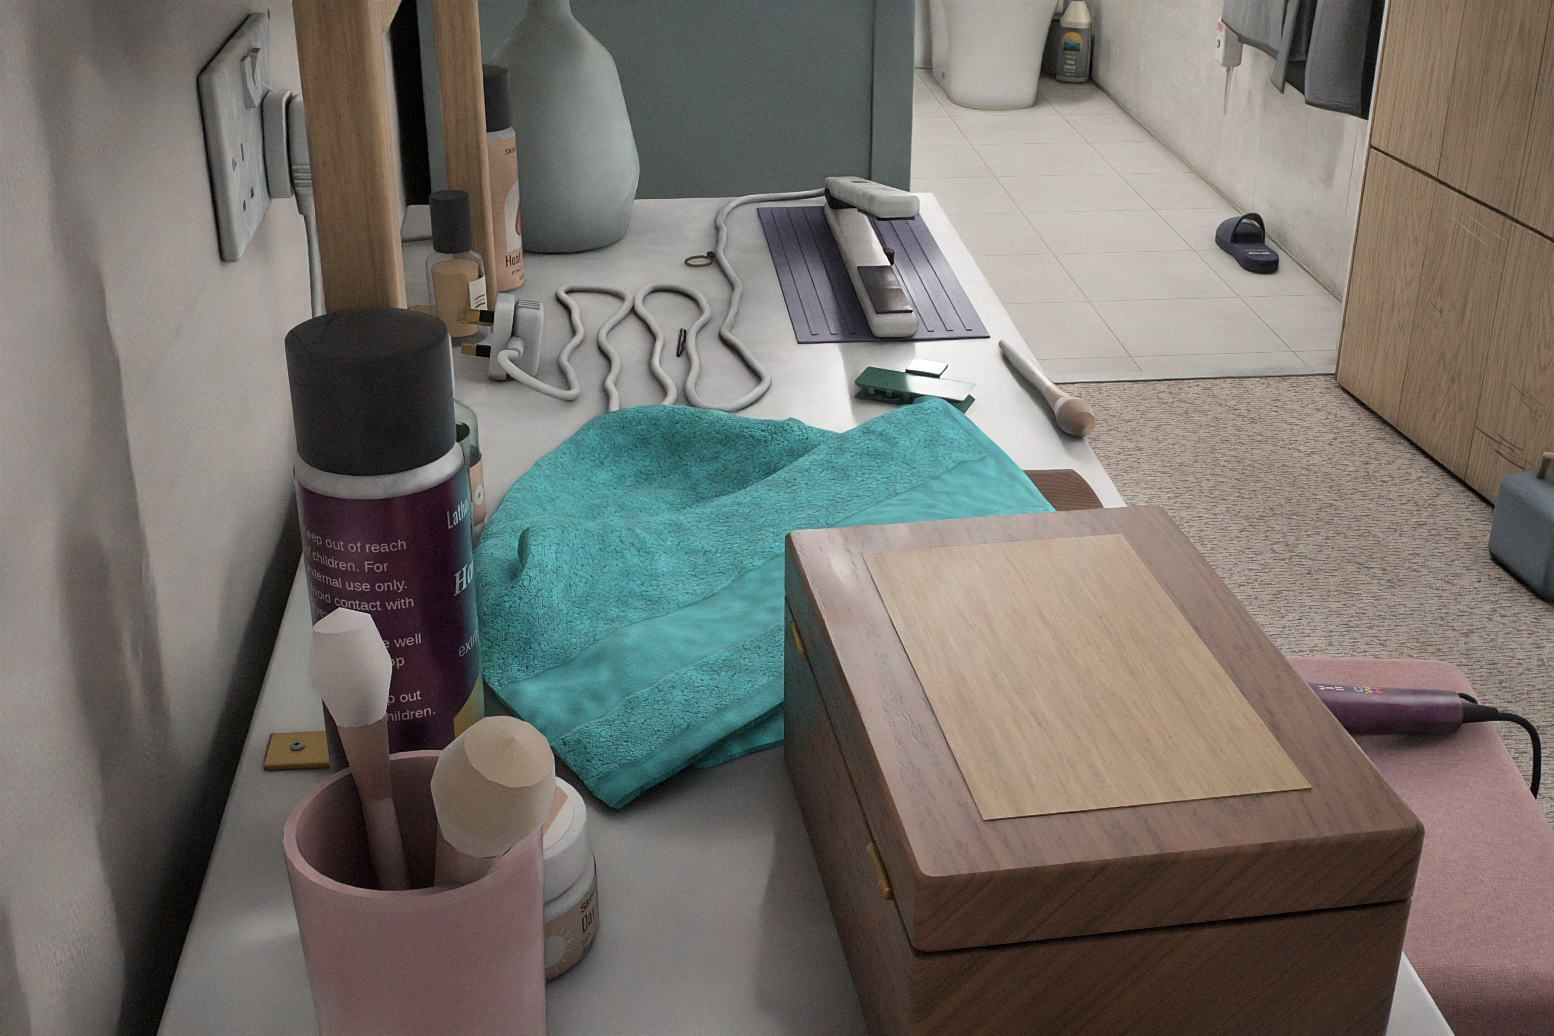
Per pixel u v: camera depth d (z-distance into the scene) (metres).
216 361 0.815
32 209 0.561
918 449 0.891
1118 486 2.775
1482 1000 1.073
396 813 0.547
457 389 1.086
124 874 0.634
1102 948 0.518
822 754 0.638
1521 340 2.595
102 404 0.630
